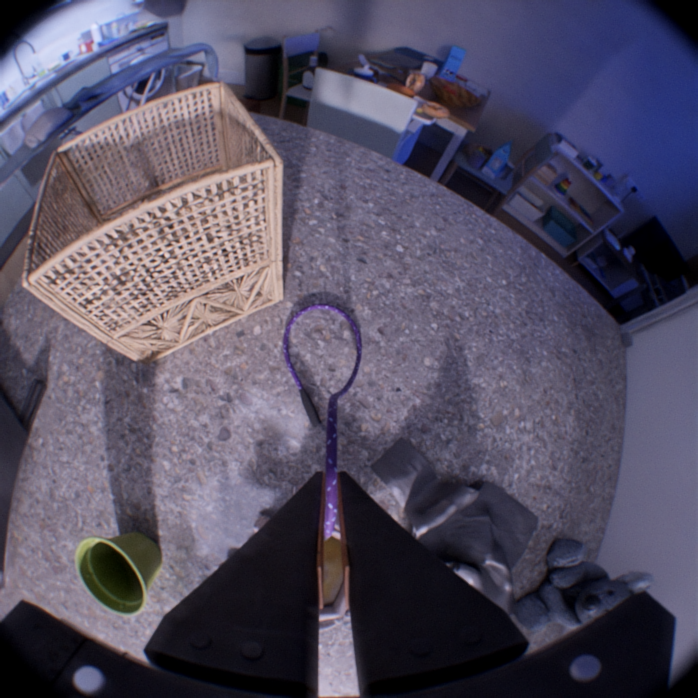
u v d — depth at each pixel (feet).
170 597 0.693
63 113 1.158
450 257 1.469
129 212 0.403
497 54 3.368
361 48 4.406
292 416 1.050
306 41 3.172
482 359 1.318
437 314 1.332
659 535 0.774
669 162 2.795
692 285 4.422
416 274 1.375
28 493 0.598
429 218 1.531
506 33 2.770
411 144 2.939
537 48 2.741
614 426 1.456
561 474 1.240
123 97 3.549
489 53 3.435
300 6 3.382
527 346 1.419
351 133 2.475
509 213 6.349
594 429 1.392
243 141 0.685
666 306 1.307
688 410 0.955
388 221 1.447
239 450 0.966
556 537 1.121
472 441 1.180
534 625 0.761
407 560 0.214
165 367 0.983
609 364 1.610
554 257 6.310
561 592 0.890
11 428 0.599
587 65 2.402
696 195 2.735
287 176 1.406
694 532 0.542
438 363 1.254
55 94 1.733
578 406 1.403
